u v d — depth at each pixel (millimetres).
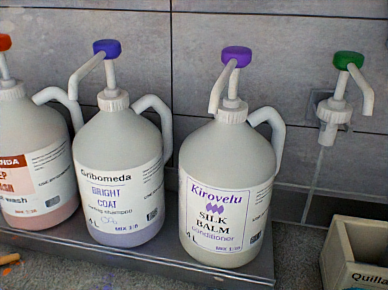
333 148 611
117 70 634
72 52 637
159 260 564
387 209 625
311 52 533
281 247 641
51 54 651
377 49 507
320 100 558
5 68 533
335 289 495
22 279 583
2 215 670
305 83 561
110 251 584
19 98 550
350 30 503
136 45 598
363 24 495
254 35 541
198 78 602
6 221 656
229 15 534
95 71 647
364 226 531
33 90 707
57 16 606
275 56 550
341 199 638
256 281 534
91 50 625
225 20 539
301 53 538
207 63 584
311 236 665
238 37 548
